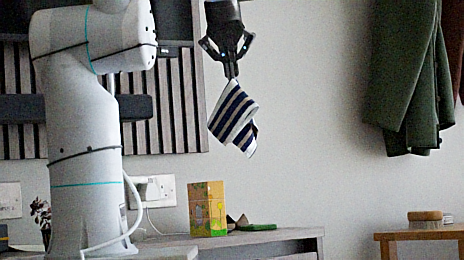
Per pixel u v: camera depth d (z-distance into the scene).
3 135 2.493
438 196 3.461
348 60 3.259
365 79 3.298
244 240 2.366
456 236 2.972
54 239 1.774
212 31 2.279
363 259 3.222
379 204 3.287
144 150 2.728
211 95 2.917
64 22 1.782
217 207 2.352
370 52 3.323
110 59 1.781
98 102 1.776
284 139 3.068
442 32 3.452
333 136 3.190
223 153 2.925
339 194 3.184
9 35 2.434
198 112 2.847
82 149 1.761
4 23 2.426
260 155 3.007
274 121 3.050
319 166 3.144
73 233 1.751
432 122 3.193
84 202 1.755
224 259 2.398
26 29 2.460
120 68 1.799
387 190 3.314
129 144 2.702
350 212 3.206
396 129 3.187
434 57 3.245
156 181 2.769
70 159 1.762
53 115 1.781
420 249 3.385
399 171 3.356
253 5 3.041
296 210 3.072
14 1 2.447
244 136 2.287
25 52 2.541
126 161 2.727
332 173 3.174
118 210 1.786
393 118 3.181
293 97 3.104
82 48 1.774
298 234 2.467
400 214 3.341
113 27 1.766
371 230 3.255
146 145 2.742
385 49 3.207
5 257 2.017
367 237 3.241
